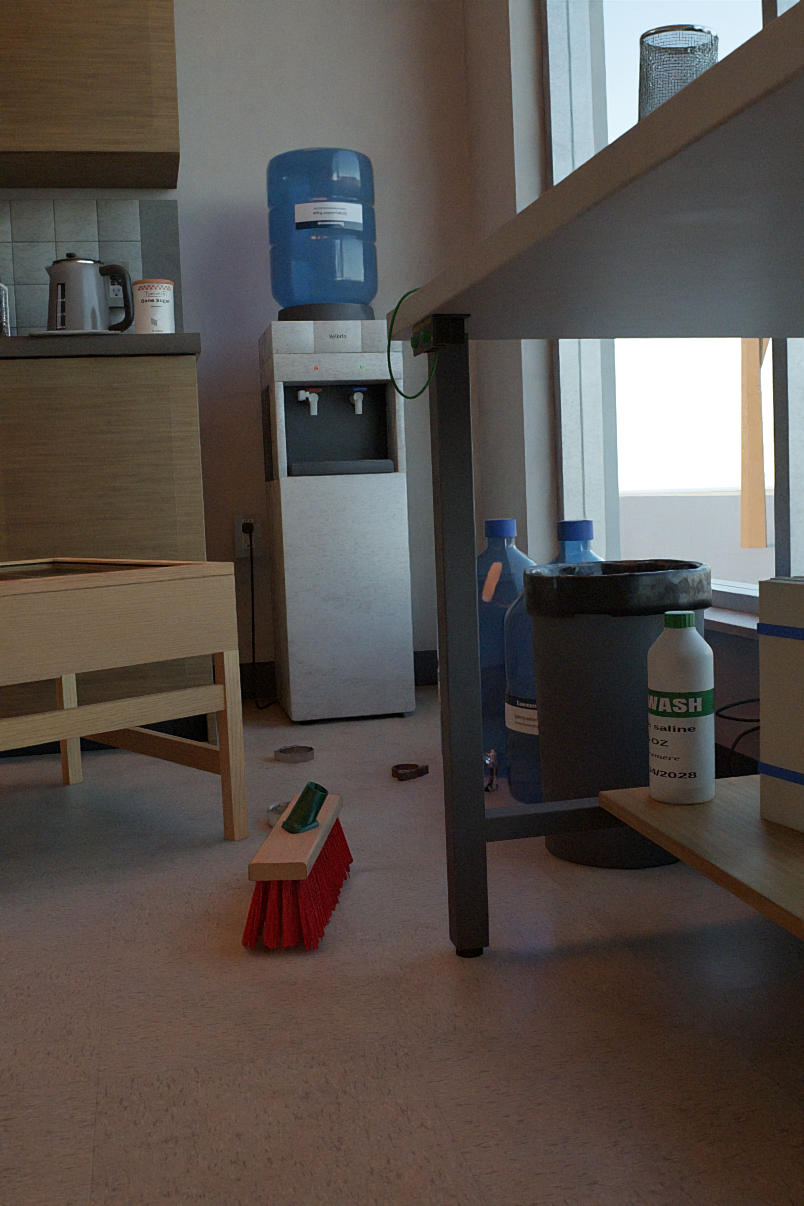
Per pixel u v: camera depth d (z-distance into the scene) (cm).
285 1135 99.8
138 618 174.0
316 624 278.1
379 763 238.5
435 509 133.9
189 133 305.2
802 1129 96.8
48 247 299.1
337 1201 89.8
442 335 116.5
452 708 133.5
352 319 278.6
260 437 316.1
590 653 163.8
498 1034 117.3
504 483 309.3
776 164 64.2
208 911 156.1
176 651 178.8
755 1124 98.0
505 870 168.3
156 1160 96.4
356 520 278.2
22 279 298.4
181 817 203.3
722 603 211.6
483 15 301.1
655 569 183.3
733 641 191.9
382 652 282.3
